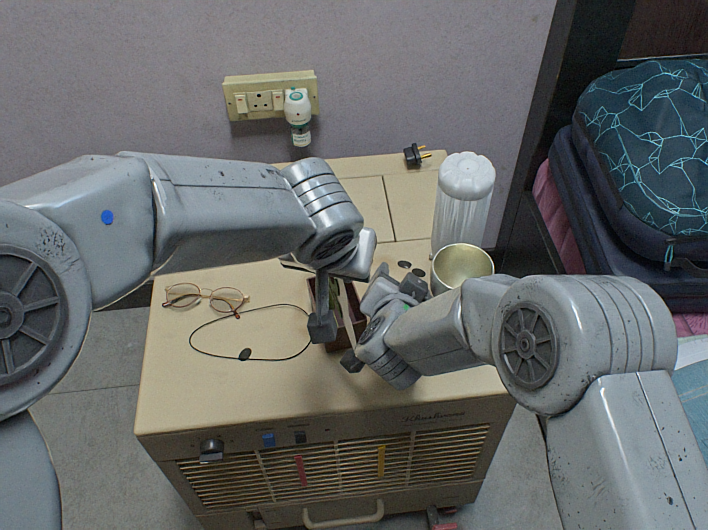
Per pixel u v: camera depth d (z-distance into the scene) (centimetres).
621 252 95.3
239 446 86.0
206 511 105.8
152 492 129.2
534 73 119.6
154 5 100.1
